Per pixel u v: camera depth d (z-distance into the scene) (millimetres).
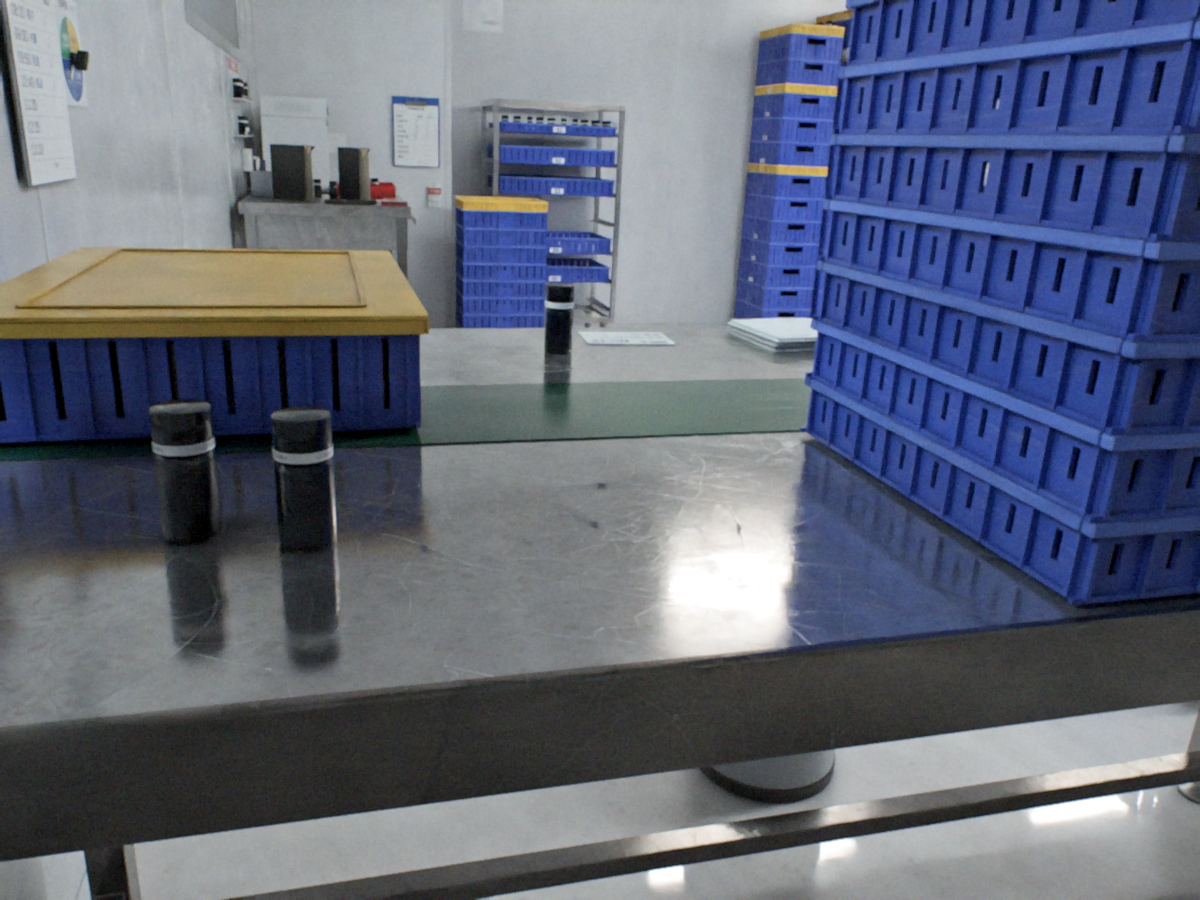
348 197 3494
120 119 1690
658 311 5538
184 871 1341
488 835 1438
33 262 1180
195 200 2522
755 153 5207
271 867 1356
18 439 611
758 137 5168
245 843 1399
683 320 5597
